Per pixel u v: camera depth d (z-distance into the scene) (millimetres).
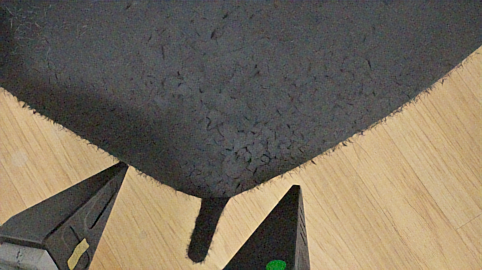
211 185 417
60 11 349
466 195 880
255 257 378
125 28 345
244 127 382
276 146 396
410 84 388
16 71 393
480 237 868
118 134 398
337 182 883
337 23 340
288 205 405
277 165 413
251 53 347
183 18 338
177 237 867
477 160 890
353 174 885
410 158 890
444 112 903
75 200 437
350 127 400
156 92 365
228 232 868
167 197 878
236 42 343
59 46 362
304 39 345
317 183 882
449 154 891
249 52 347
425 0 349
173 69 355
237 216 873
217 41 343
